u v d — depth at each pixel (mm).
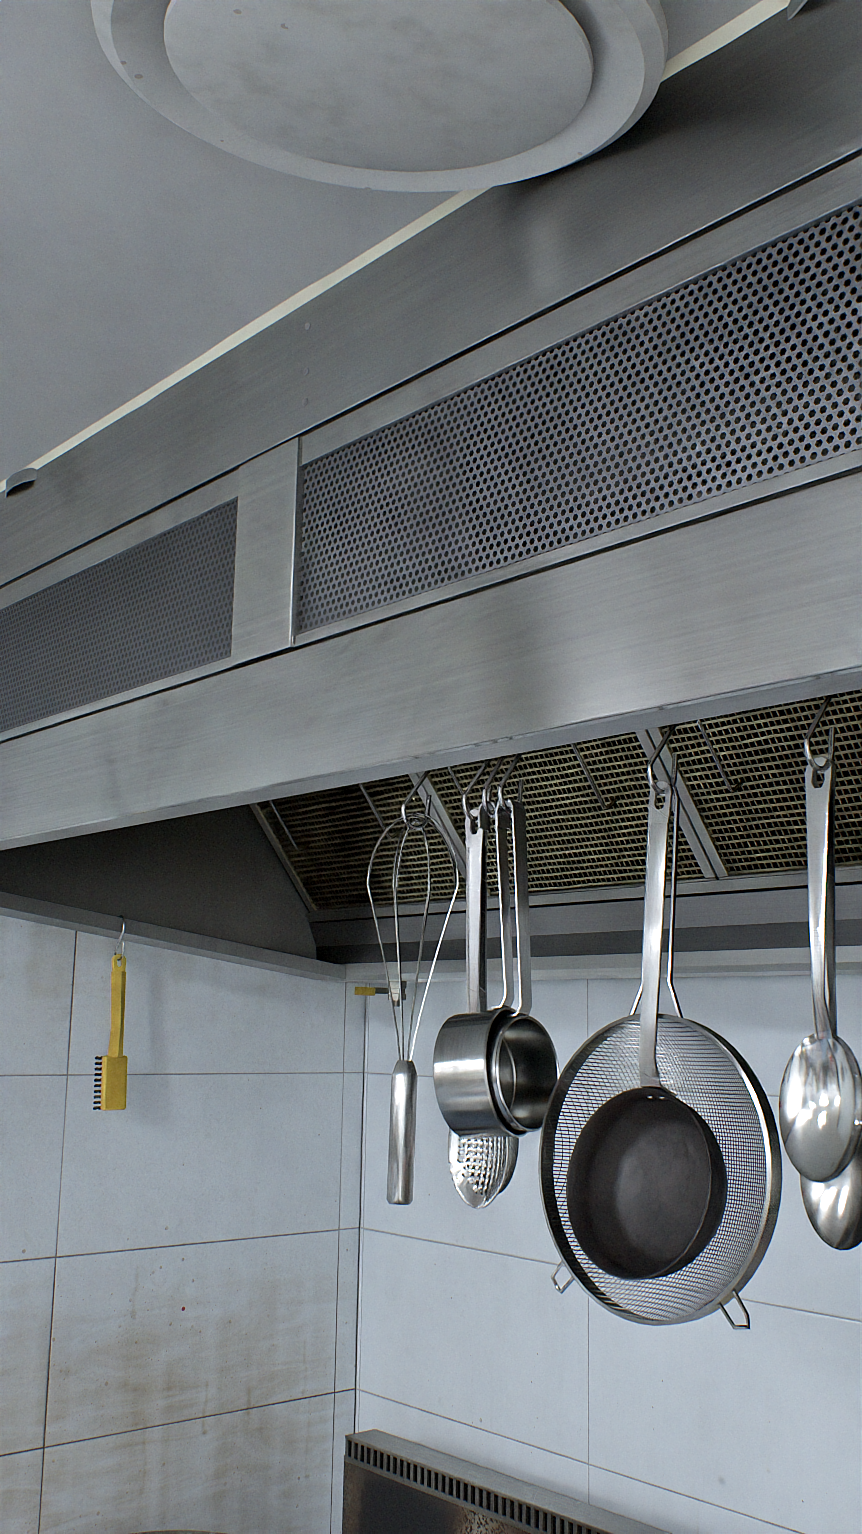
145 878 2593
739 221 938
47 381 1514
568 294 1053
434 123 995
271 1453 2621
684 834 2062
